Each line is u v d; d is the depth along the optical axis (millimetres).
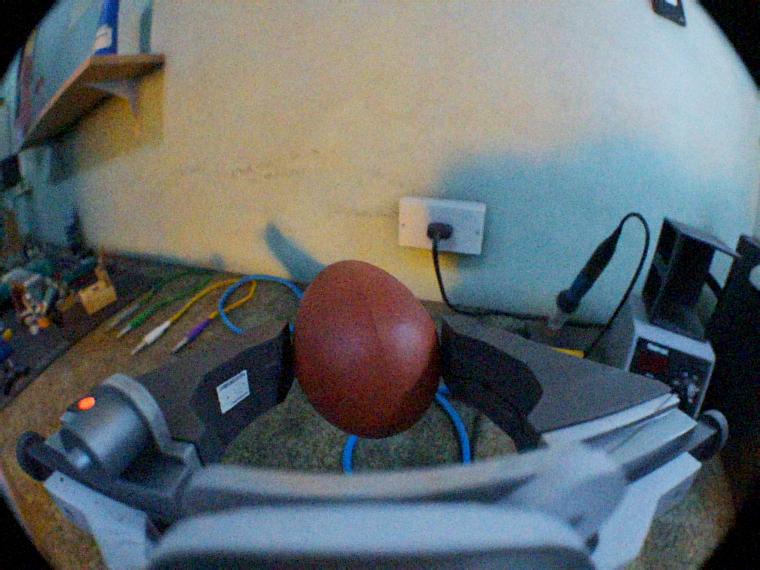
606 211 364
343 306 104
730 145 218
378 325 99
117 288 547
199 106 458
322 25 348
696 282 252
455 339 103
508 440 269
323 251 532
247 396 90
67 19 368
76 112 481
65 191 730
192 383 65
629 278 392
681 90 227
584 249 400
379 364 95
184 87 444
